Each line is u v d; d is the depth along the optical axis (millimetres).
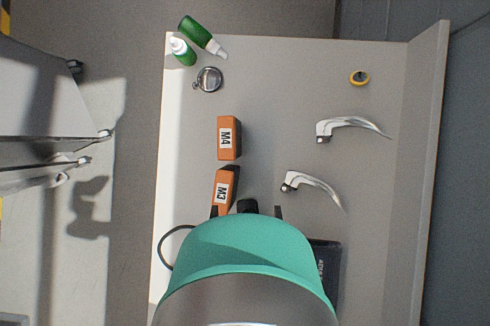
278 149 551
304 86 543
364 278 546
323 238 550
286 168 551
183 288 106
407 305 454
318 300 106
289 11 1380
